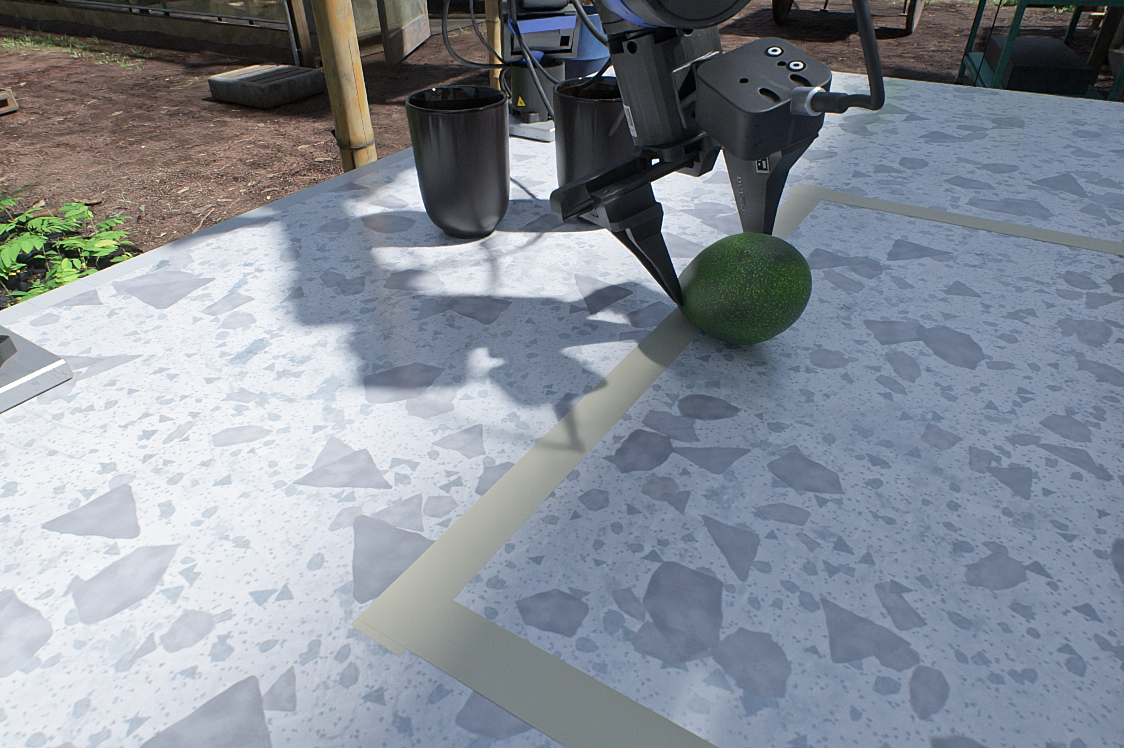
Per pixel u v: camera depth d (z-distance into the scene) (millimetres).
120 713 247
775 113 293
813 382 402
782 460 349
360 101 1803
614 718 243
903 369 412
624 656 262
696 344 437
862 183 660
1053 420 372
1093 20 5507
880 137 774
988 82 3193
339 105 1791
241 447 362
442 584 290
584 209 385
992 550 301
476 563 299
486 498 330
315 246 560
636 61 353
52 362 404
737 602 281
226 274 522
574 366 418
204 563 301
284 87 3846
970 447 355
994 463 346
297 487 338
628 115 381
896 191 642
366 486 338
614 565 297
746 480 338
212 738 239
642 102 365
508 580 291
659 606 280
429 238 570
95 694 252
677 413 381
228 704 249
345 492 334
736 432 367
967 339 438
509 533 312
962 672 256
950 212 600
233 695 252
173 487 339
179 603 284
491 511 323
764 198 414
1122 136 767
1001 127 799
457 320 464
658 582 290
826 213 603
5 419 383
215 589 289
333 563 300
